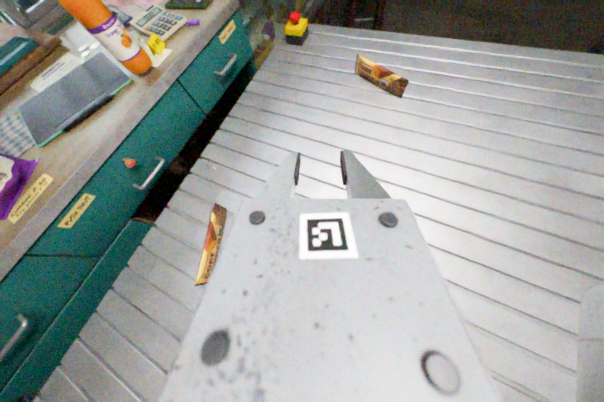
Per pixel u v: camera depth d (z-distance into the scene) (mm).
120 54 425
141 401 382
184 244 492
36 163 421
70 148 425
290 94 632
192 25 536
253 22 1243
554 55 540
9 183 378
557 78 512
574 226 384
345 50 672
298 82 648
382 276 50
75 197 417
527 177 431
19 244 364
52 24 662
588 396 72
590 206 393
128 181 502
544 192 415
